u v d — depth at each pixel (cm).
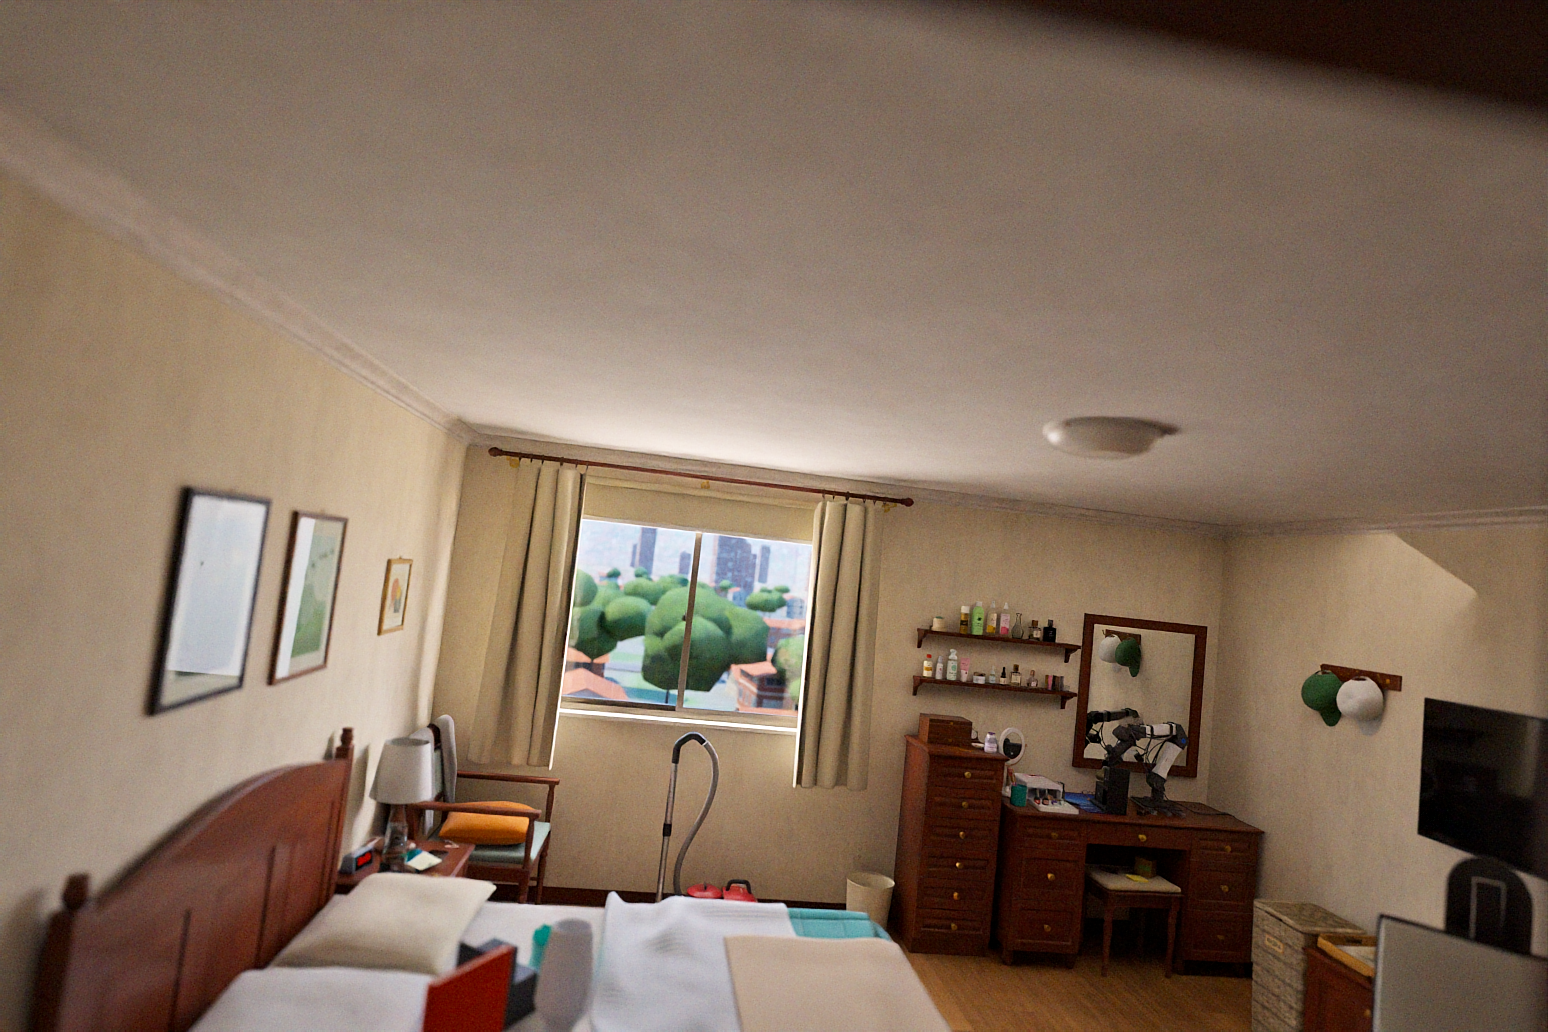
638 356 235.7
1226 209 114.9
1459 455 248.7
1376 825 380.8
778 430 333.9
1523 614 327.8
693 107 103.7
